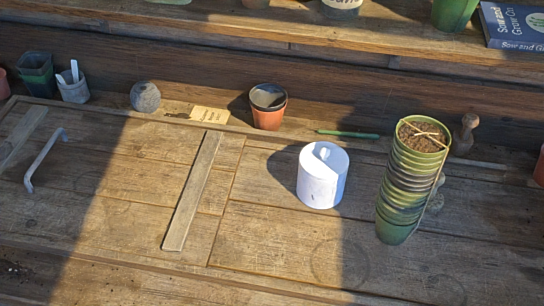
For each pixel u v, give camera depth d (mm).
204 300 931
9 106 1267
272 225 1054
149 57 1248
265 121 1208
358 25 949
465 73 1150
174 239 984
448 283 966
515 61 880
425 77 1145
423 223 1064
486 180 1154
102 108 1268
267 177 1147
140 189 1090
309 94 1236
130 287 946
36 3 987
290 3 1002
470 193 1124
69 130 1215
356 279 968
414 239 1035
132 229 1016
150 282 955
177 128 1227
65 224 1022
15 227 1014
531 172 1171
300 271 978
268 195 1110
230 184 1104
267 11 979
